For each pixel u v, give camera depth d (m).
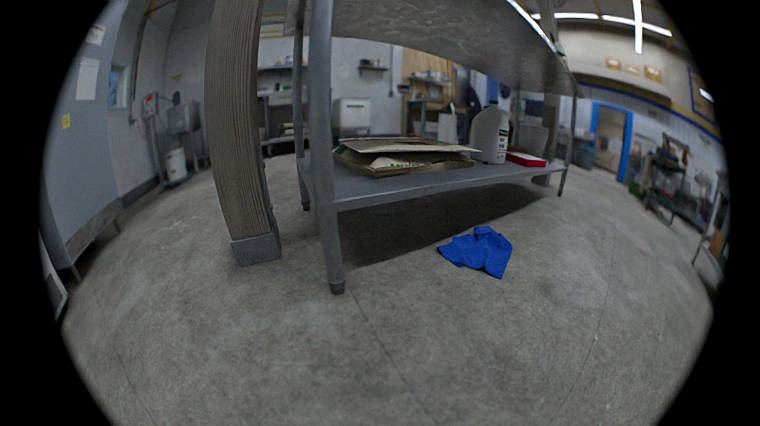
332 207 0.383
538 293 0.451
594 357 0.207
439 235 0.759
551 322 0.351
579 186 1.688
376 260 0.622
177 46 1.192
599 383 0.139
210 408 0.145
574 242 0.668
